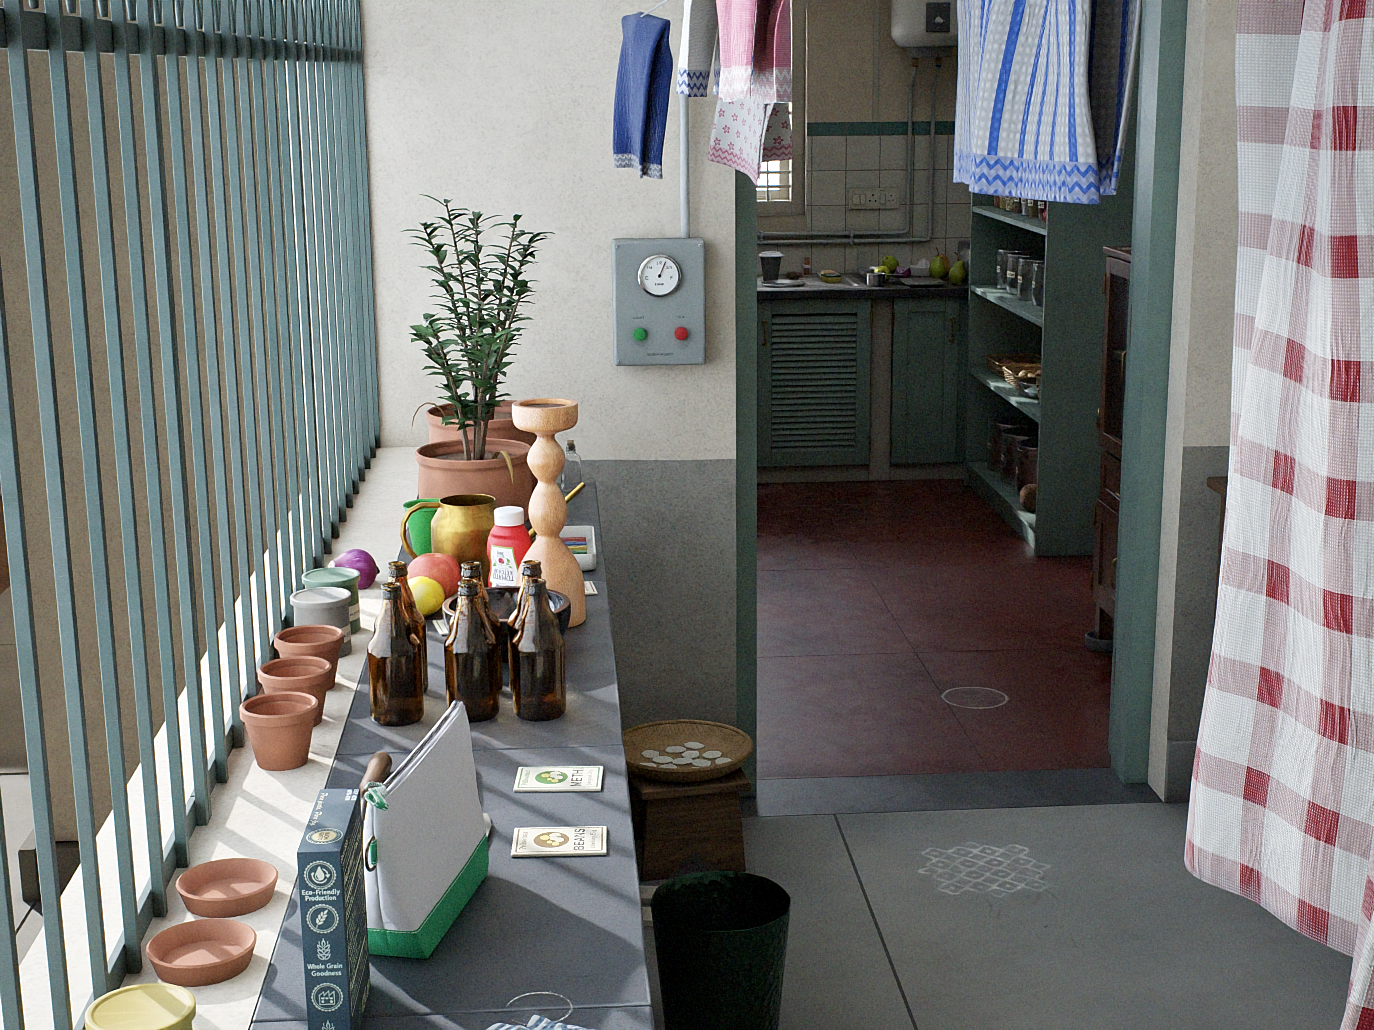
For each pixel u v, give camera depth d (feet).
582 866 6.289
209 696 8.041
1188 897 12.779
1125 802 14.445
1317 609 2.604
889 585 20.585
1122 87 4.013
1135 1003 11.336
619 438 13.480
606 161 13.018
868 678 17.446
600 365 13.347
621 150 11.665
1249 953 11.962
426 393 13.303
